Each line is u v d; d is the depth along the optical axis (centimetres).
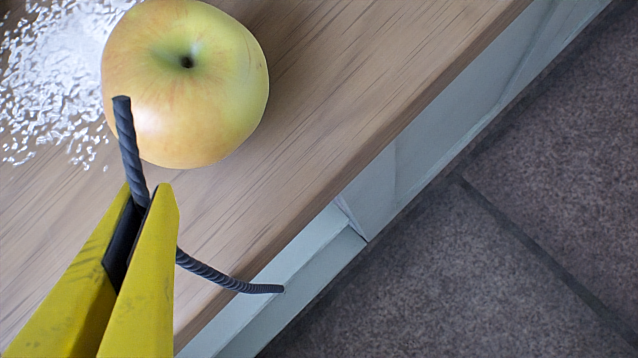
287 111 26.1
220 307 27.6
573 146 112.7
